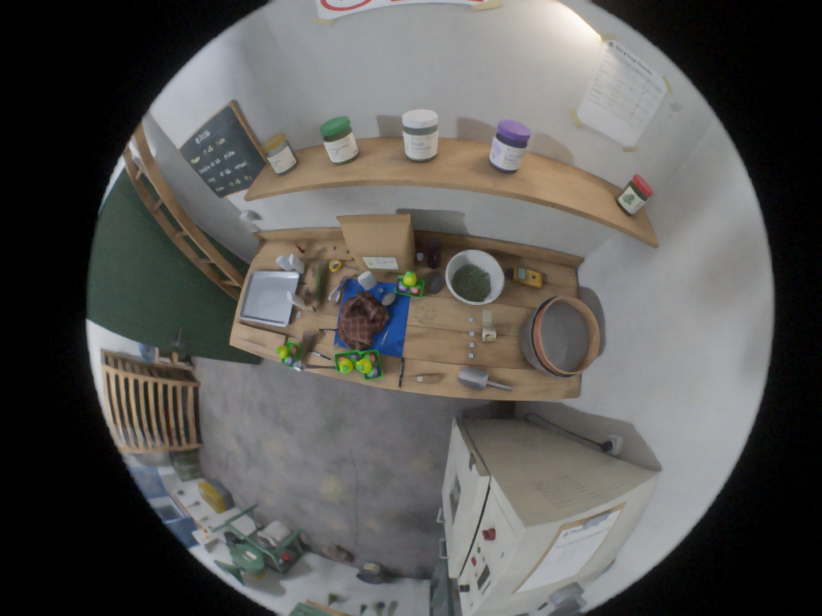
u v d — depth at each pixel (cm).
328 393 160.8
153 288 48.3
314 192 70.4
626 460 38.5
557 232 77.4
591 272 84.9
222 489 105.9
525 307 91.3
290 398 158.2
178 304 72.3
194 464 103.4
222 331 118.2
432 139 37.1
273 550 65.8
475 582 22.7
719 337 15.6
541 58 18.1
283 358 80.7
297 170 44.5
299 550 88.0
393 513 128.9
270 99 27.3
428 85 31.5
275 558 49.1
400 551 112.0
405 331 88.7
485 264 91.7
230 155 40.6
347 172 42.7
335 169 43.3
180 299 74.1
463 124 41.9
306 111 35.5
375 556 107.5
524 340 78.7
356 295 92.0
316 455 143.9
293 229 94.4
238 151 40.4
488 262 89.7
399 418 156.0
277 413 153.3
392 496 134.8
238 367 163.9
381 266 86.2
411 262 85.7
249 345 84.2
